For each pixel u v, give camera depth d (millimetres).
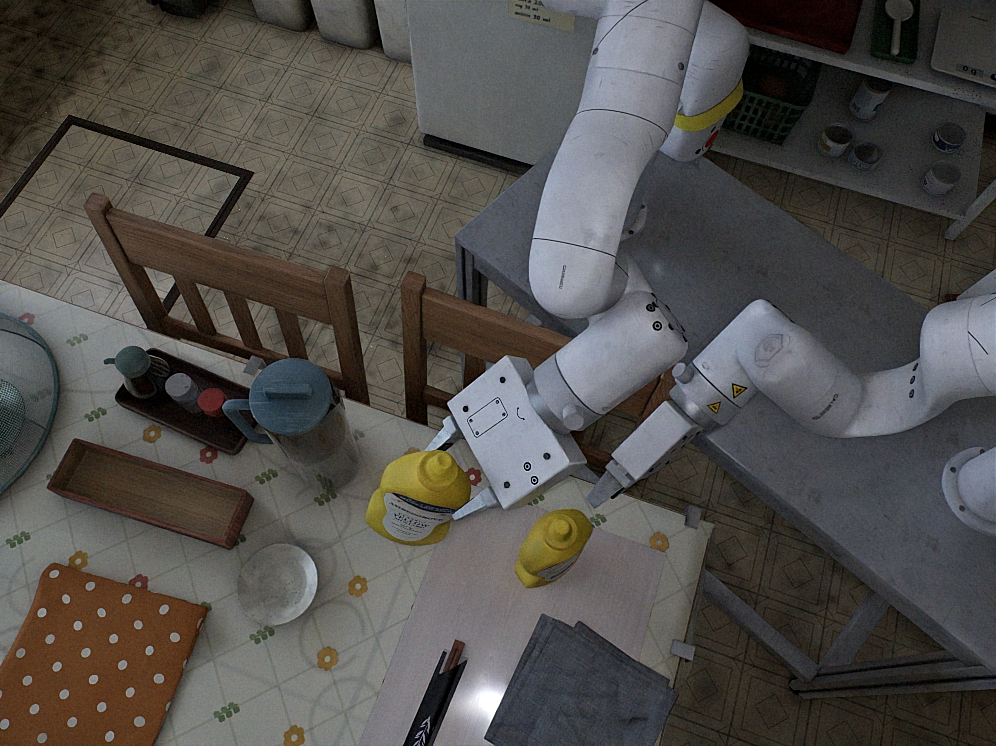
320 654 955
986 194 1910
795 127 2106
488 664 953
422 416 1311
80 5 2379
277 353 1261
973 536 1024
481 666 952
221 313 1942
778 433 1079
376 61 2309
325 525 1022
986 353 597
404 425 1083
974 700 1601
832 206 2121
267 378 837
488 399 750
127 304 1946
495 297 1978
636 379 677
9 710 914
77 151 2143
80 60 2285
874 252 2061
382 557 1006
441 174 2138
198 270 1105
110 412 1082
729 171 2164
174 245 1070
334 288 1024
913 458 1068
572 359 689
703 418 831
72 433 1068
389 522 839
